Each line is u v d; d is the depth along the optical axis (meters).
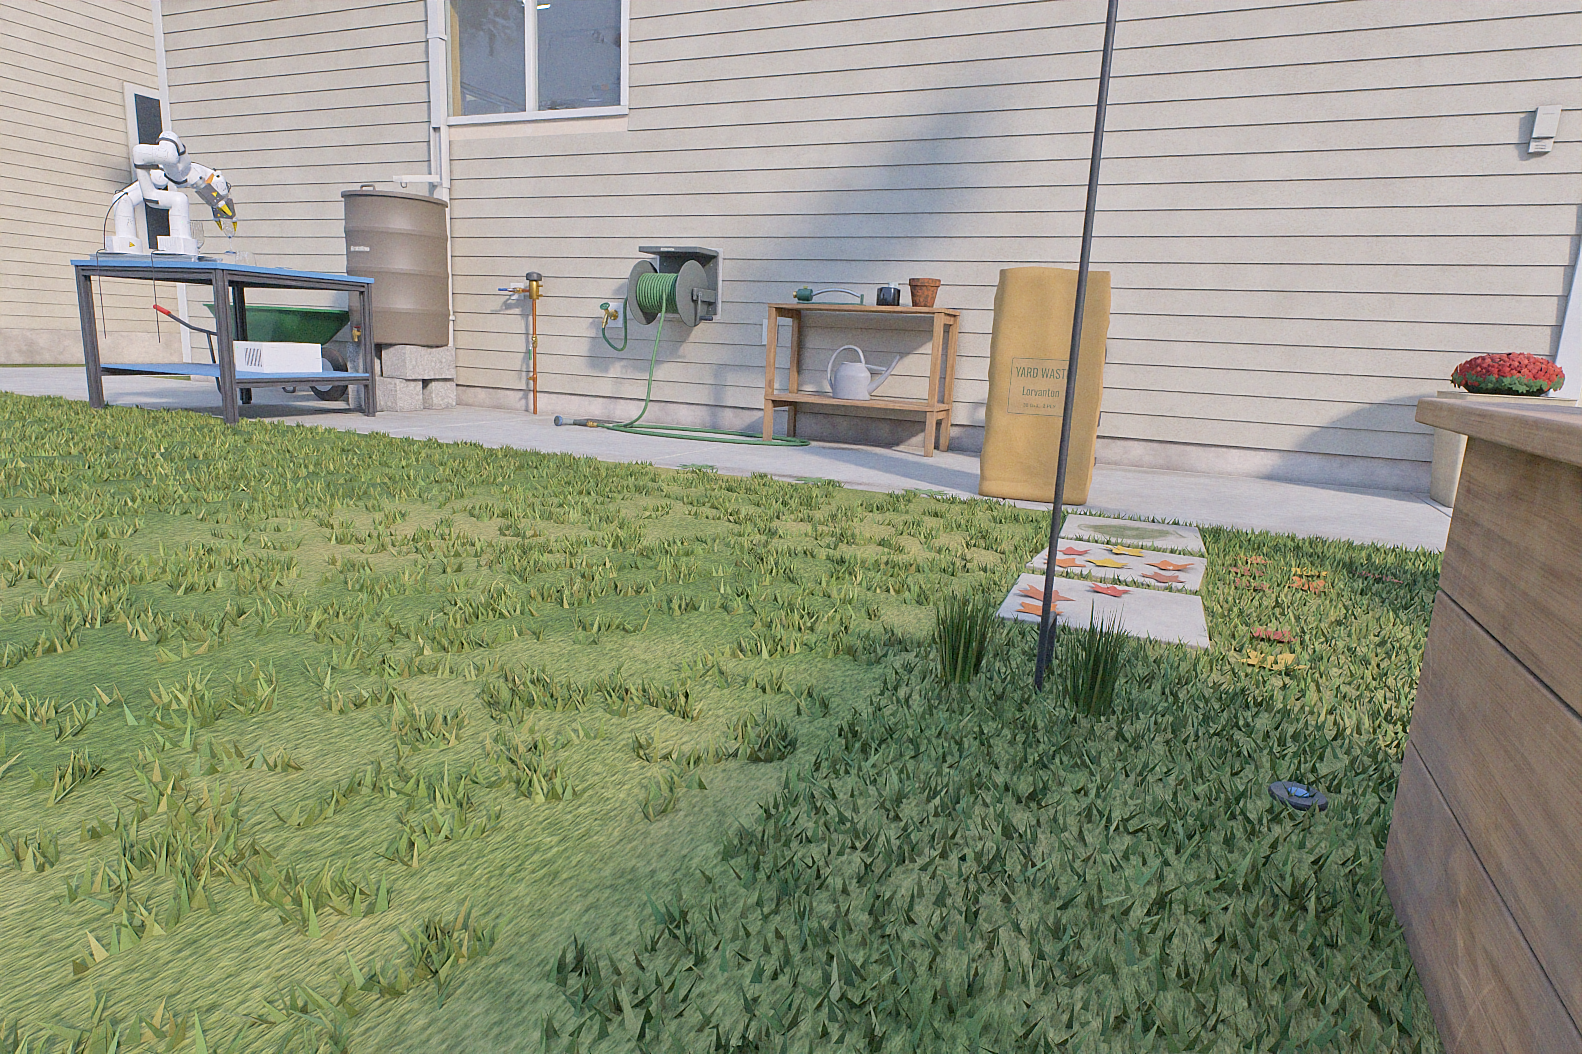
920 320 4.656
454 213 5.728
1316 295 3.948
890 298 4.369
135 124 8.632
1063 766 1.172
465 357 5.887
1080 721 1.319
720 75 4.868
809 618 1.742
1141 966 0.791
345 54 5.870
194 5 6.326
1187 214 4.094
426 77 5.640
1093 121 4.182
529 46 5.317
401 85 5.733
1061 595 1.968
